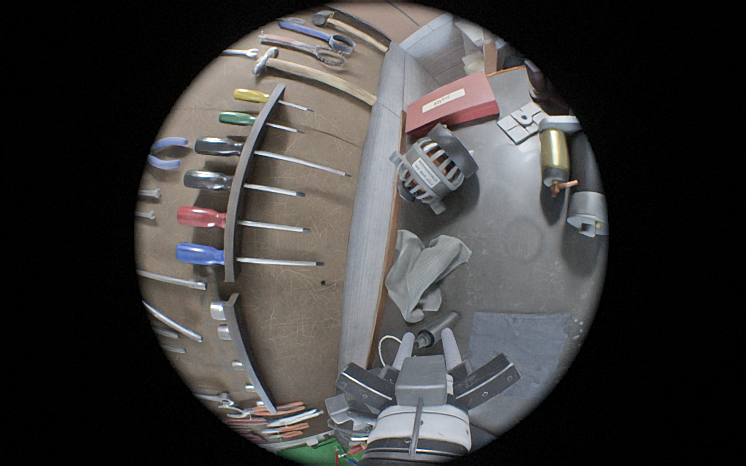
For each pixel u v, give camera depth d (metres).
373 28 0.222
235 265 0.151
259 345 0.192
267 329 0.206
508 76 0.098
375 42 0.213
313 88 0.200
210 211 0.120
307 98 0.200
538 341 0.089
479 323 0.191
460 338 0.214
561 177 0.068
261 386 0.143
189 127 0.071
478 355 0.170
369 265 0.388
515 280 0.156
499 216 0.191
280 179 0.209
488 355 0.154
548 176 0.087
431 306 0.284
